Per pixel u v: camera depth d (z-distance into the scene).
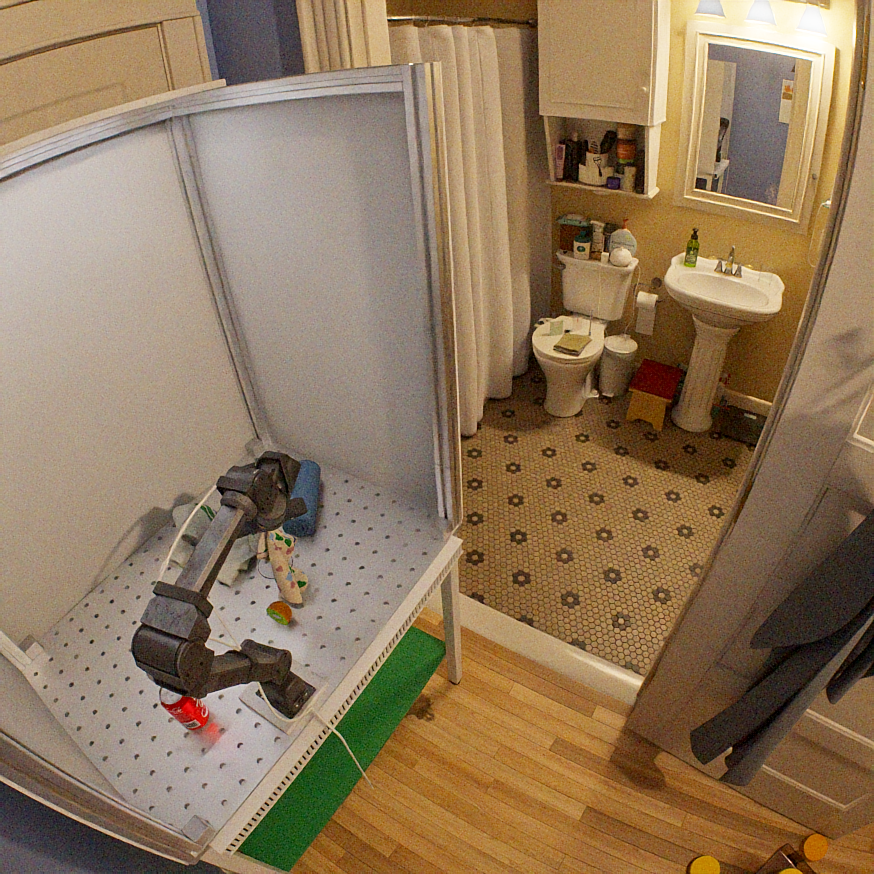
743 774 1.010
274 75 1.062
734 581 1.009
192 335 1.251
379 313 1.043
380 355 1.111
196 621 0.621
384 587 1.151
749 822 1.266
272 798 0.820
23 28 0.708
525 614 2.022
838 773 1.018
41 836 0.490
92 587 1.167
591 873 1.248
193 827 0.720
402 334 1.043
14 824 0.451
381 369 1.134
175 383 1.248
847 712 0.929
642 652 1.832
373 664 1.017
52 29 0.759
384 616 1.092
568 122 2.518
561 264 2.839
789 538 0.867
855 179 0.528
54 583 1.068
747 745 0.978
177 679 0.596
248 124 0.932
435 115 0.725
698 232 2.483
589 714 1.672
